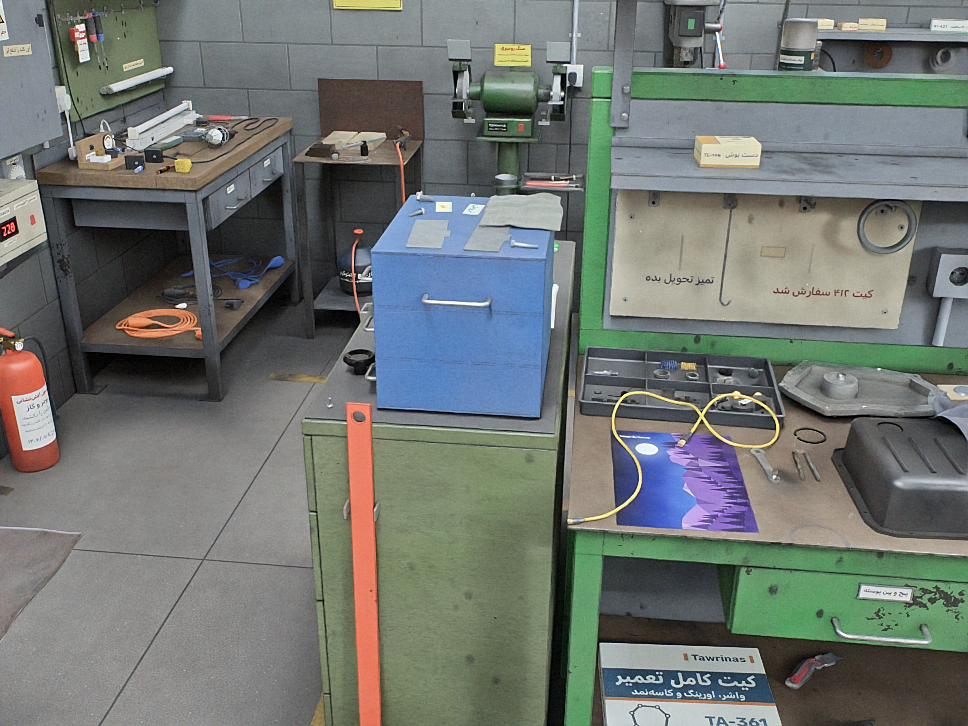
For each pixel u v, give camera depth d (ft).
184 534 9.602
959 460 4.825
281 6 13.743
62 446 11.174
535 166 14.268
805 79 5.741
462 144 14.257
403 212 5.579
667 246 6.147
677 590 7.352
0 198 9.448
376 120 14.156
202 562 9.187
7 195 9.559
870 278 6.083
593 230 6.263
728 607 4.980
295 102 14.282
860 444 5.064
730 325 6.437
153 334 12.292
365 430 5.191
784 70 6.256
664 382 6.061
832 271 6.093
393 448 5.242
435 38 13.684
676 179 5.267
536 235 5.194
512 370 5.112
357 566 5.521
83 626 8.344
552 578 5.945
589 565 4.852
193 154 12.079
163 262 14.791
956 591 4.688
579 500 4.938
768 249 6.080
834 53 13.078
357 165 14.566
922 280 6.167
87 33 12.081
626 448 5.404
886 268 6.046
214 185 11.639
